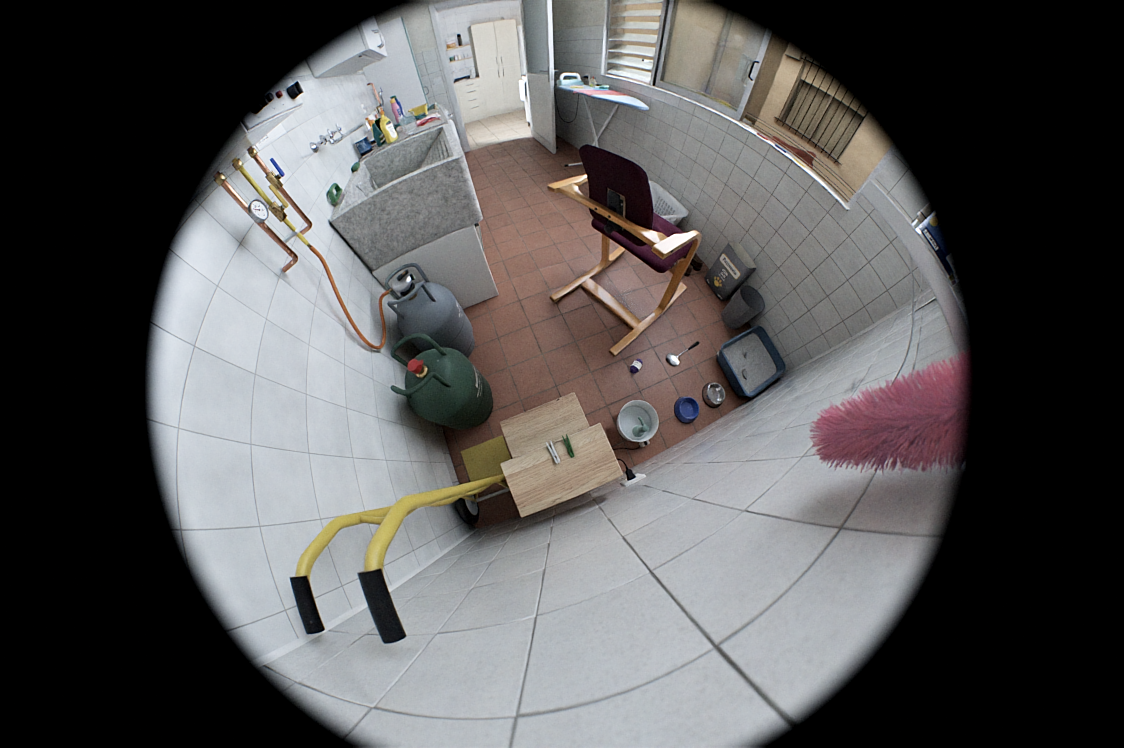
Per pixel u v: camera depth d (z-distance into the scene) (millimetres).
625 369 1291
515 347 1340
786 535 152
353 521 329
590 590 245
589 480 698
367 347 746
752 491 282
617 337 1349
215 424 150
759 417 676
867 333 549
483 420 1190
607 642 142
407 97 1099
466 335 1163
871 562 54
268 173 196
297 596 142
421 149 899
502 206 1766
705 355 1312
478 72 2034
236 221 172
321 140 384
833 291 707
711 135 849
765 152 646
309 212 447
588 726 59
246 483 184
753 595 115
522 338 1356
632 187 542
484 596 307
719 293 1404
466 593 331
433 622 235
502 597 291
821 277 744
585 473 705
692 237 665
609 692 85
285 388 341
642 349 1326
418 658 148
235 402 202
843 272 611
